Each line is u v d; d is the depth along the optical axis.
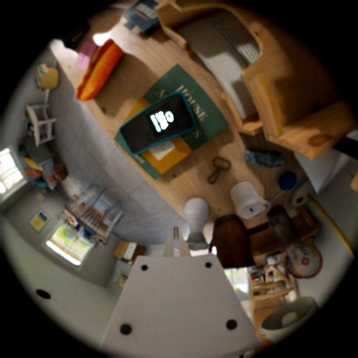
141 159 0.208
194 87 0.114
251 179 0.213
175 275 0.052
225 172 0.215
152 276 0.050
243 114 0.125
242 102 0.113
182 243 0.121
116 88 0.127
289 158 0.156
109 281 2.093
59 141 0.989
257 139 0.156
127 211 1.797
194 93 0.120
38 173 1.033
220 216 0.314
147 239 2.670
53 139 0.965
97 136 0.918
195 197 0.274
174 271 0.056
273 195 0.229
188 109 0.130
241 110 0.122
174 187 0.263
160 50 0.080
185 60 0.092
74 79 0.089
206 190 0.254
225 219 0.287
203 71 0.102
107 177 1.311
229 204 0.274
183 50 0.077
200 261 0.066
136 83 0.123
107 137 0.921
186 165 0.220
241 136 0.162
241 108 0.120
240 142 0.169
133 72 0.108
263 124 0.069
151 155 0.199
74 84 0.098
